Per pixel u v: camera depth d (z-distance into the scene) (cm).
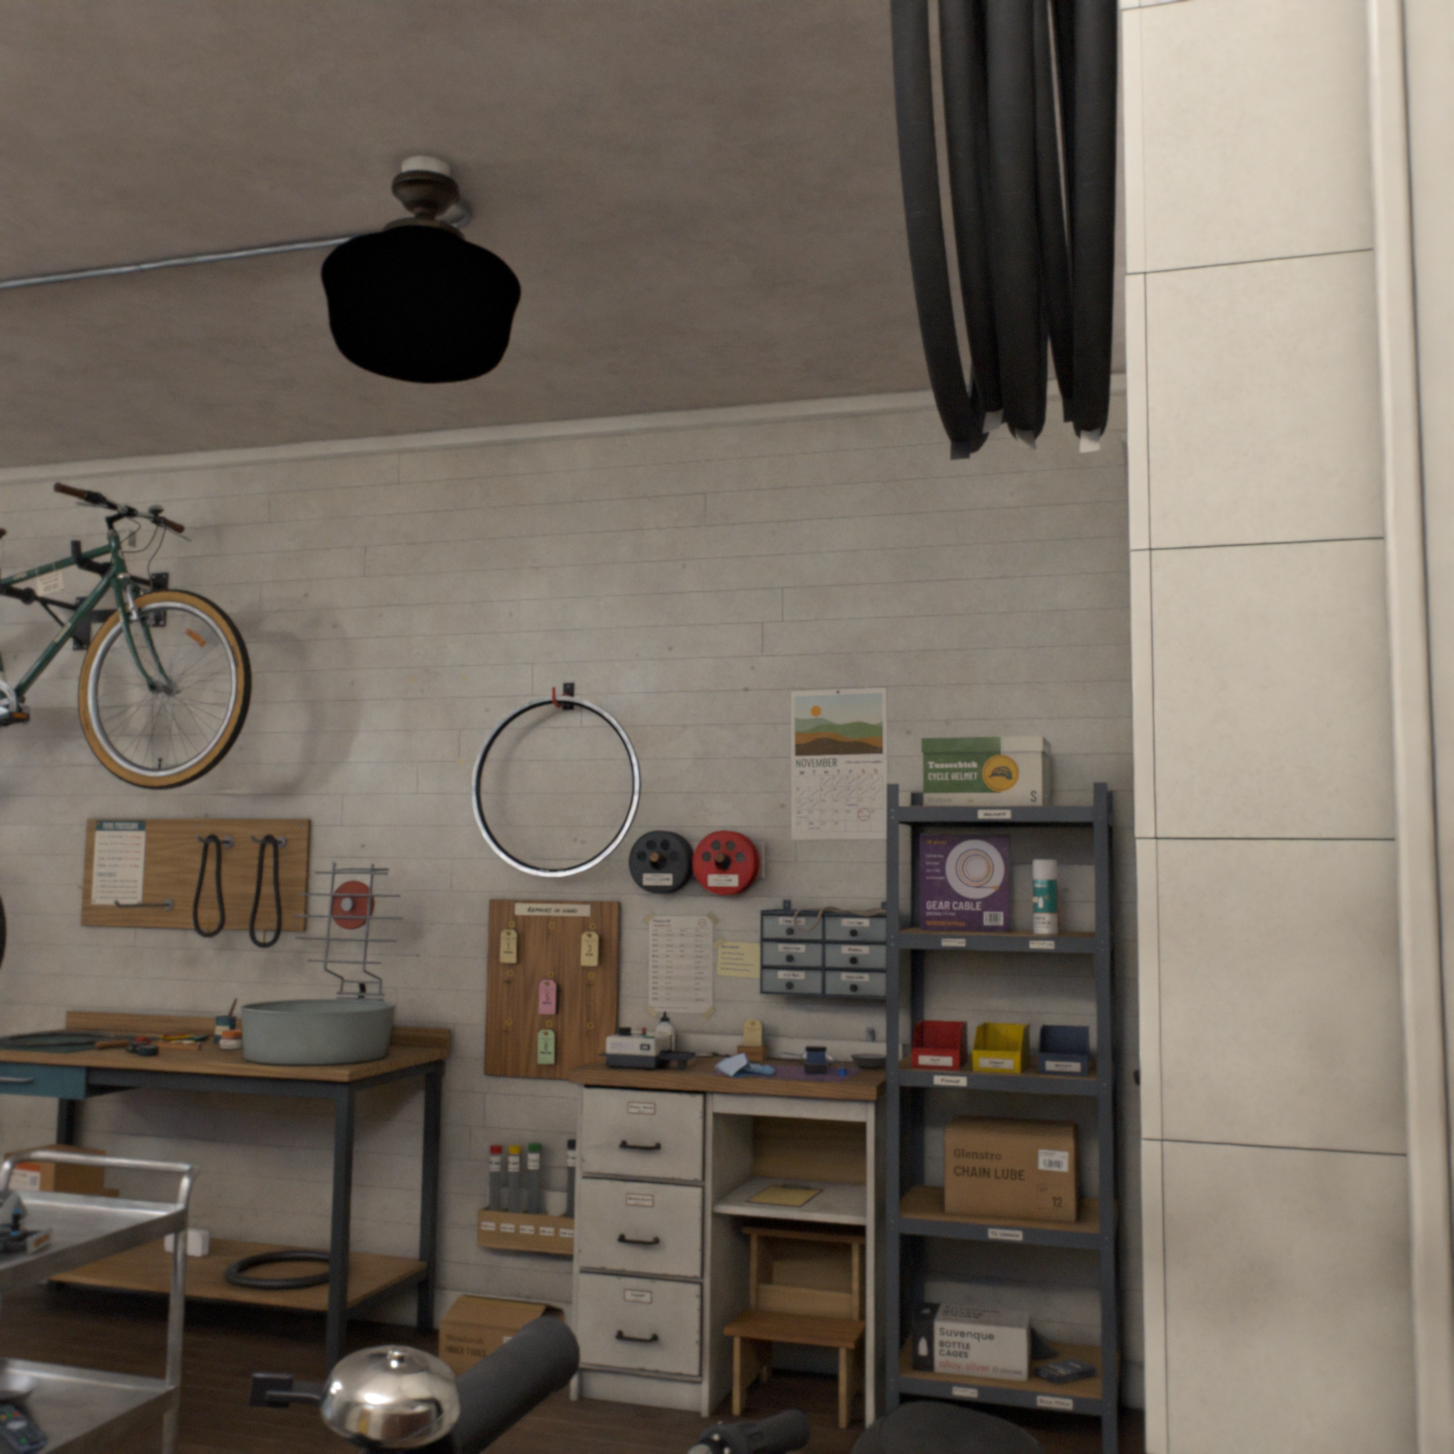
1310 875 77.7
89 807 521.8
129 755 519.2
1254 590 80.1
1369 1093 75.8
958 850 407.9
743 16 253.5
